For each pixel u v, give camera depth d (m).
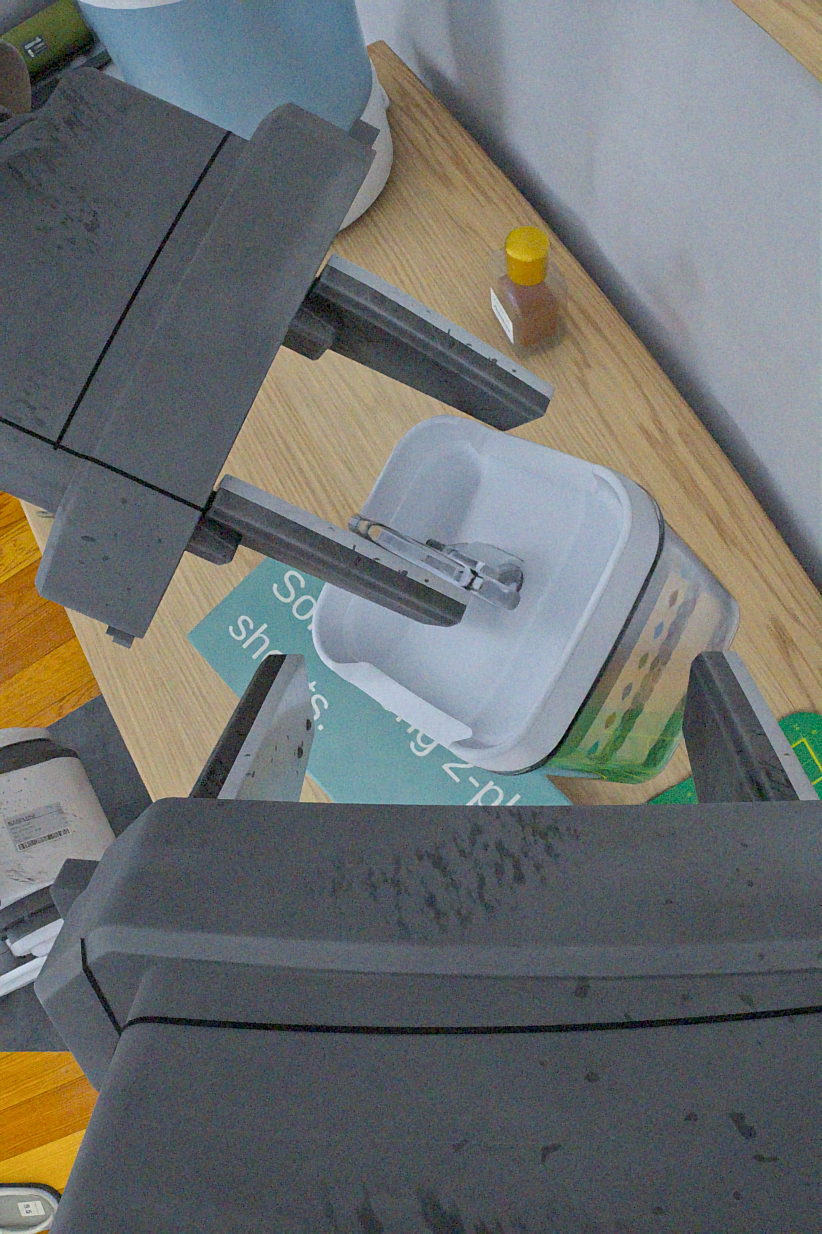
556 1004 0.078
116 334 0.145
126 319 0.146
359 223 0.574
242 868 0.094
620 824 0.096
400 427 0.538
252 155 0.149
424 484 0.213
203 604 0.538
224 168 0.150
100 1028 0.097
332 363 0.555
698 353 0.503
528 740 0.170
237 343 0.149
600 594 0.166
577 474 0.186
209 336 0.148
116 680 0.538
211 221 0.148
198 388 0.148
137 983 0.090
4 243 0.138
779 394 0.437
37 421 0.142
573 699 0.172
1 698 1.372
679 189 0.406
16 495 0.170
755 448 0.503
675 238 0.443
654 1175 0.061
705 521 0.495
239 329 0.149
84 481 0.142
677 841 0.092
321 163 0.153
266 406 0.557
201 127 0.148
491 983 0.081
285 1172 0.065
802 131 0.291
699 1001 0.076
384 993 0.081
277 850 0.097
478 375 0.180
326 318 0.174
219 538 0.169
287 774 0.152
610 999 0.078
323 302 0.171
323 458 0.543
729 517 0.493
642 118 0.394
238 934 0.086
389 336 0.175
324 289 0.167
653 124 0.389
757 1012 0.074
